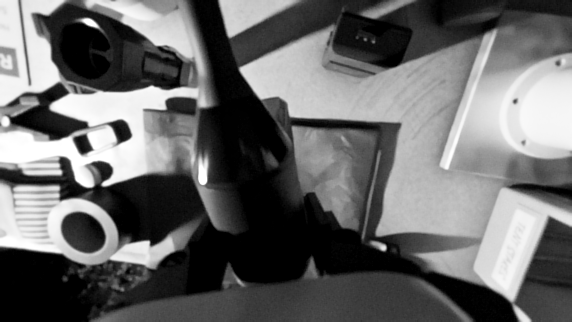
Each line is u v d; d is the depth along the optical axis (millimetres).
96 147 388
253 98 87
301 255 113
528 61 286
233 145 82
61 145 393
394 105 328
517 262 302
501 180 338
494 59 288
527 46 282
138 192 401
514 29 279
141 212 409
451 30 301
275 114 172
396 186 355
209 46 77
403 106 327
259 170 84
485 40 293
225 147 82
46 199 392
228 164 83
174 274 83
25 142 398
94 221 423
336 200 362
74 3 338
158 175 374
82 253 382
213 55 78
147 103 362
